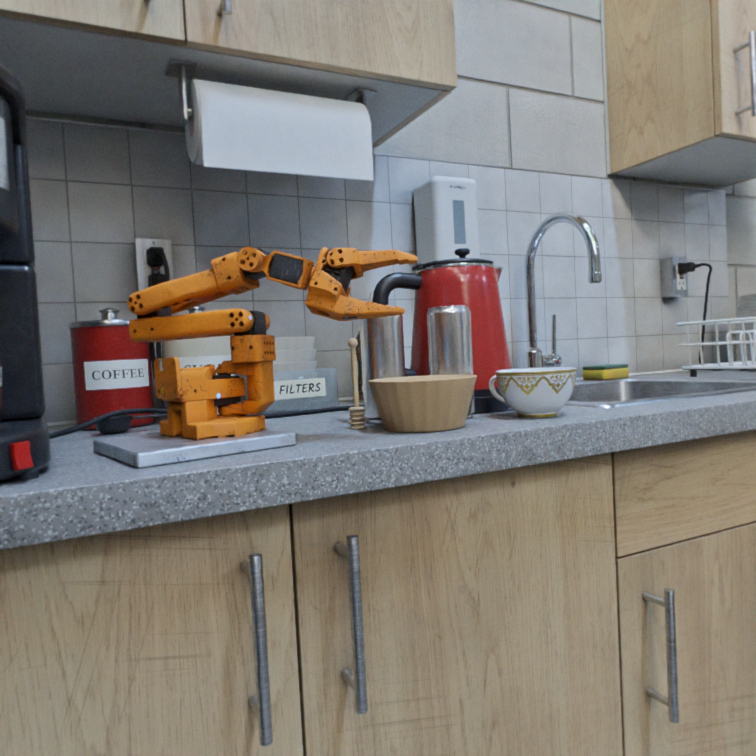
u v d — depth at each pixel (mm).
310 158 904
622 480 788
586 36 1525
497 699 704
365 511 628
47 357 1007
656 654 818
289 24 867
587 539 762
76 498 475
